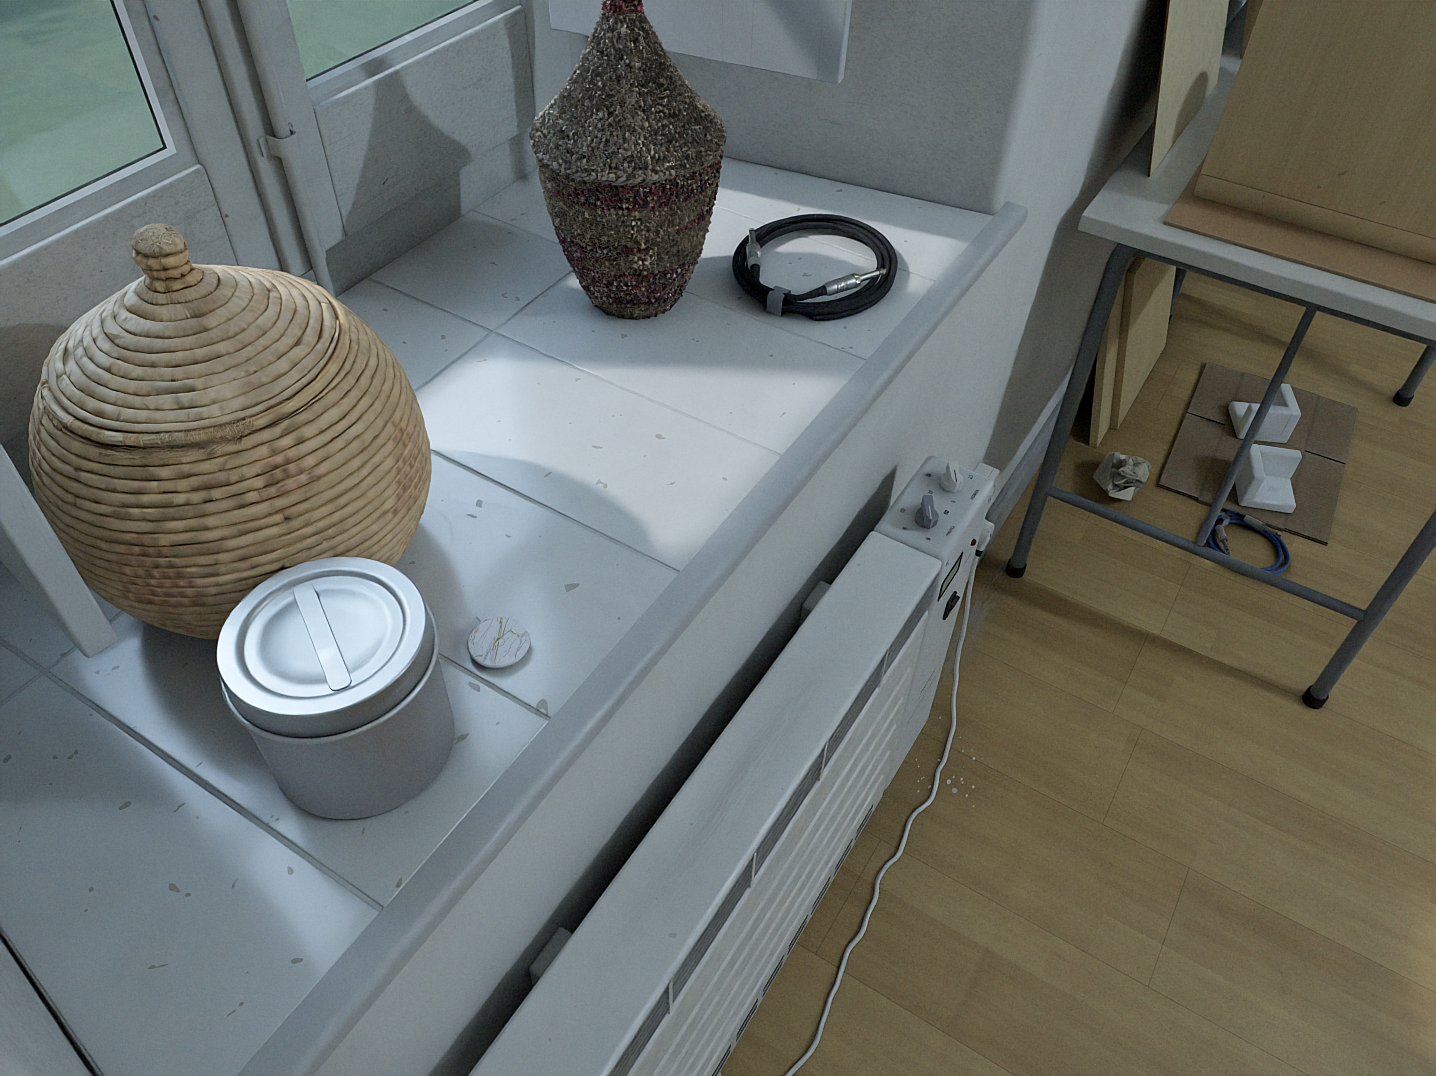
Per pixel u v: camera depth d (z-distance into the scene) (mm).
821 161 1135
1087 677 1730
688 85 864
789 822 909
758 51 957
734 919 869
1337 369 2304
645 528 784
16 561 480
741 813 847
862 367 922
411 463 676
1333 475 2060
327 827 616
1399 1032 1360
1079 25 1086
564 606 733
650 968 762
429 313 961
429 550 765
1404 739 1662
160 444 574
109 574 614
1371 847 1536
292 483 603
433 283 993
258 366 597
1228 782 1603
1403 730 1674
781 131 1130
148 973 558
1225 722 1677
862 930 1430
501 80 1030
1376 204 1281
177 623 637
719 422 867
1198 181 1374
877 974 1396
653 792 901
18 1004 485
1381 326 1307
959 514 1080
